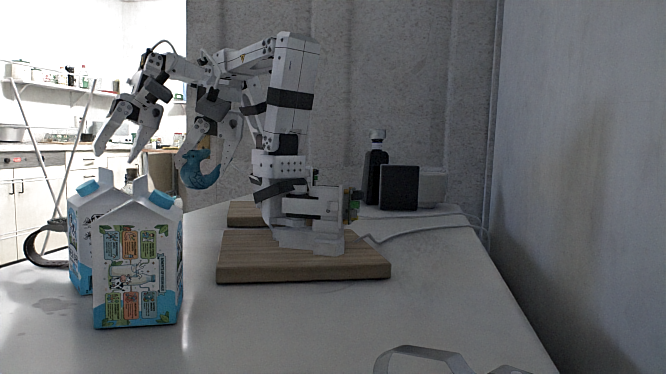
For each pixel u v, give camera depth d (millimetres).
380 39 1245
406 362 305
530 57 801
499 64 1125
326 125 1298
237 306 396
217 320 365
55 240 3382
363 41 1256
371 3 1240
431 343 335
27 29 3726
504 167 993
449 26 1210
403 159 1270
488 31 1180
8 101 3590
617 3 443
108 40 4680
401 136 1259
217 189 1392
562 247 571
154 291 345
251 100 765
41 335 328
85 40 4365
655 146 357
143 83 647
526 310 735
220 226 747
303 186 539
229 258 482
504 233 953
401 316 385
